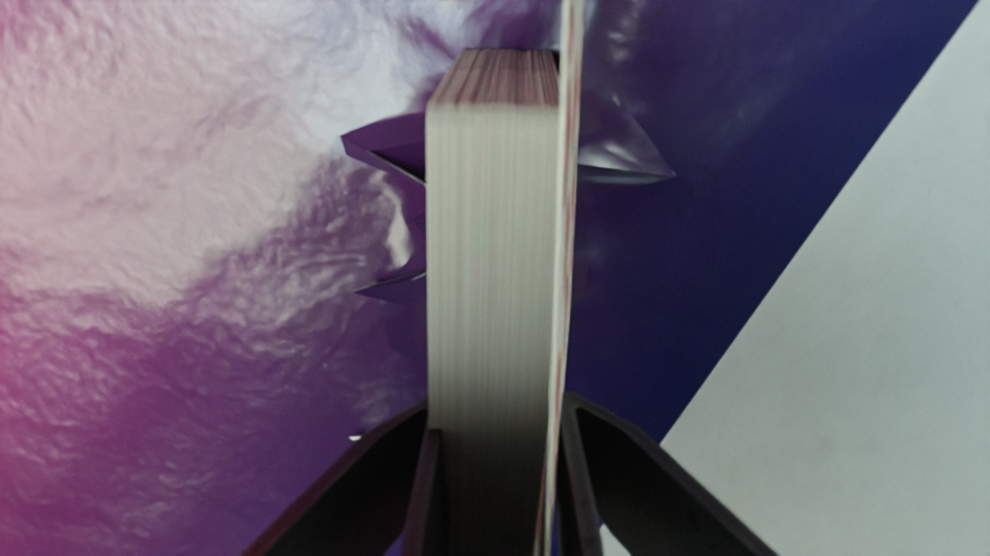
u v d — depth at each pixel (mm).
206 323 175
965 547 194
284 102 156
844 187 161
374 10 150
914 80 152
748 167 159
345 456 105
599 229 164
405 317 169
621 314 172
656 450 105
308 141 158
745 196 162
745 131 157
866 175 160
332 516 104
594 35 149
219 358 178
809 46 150
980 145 157
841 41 150
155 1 150
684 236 165
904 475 187
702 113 156
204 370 180
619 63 149
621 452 110
